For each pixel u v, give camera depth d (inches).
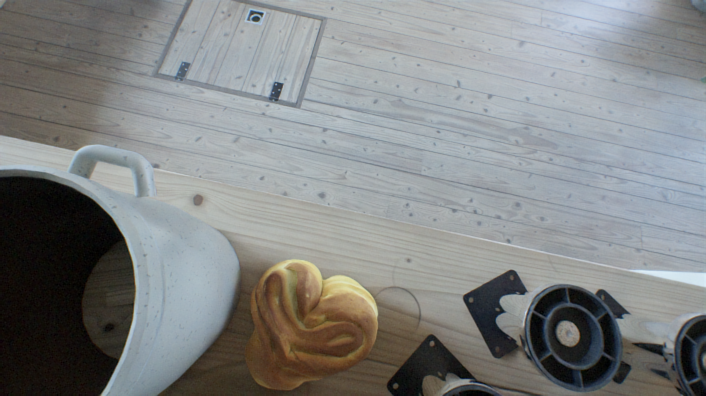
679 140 56.09
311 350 10.37
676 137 56.22
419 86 55.35
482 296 12.96
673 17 64.56
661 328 10.33
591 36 61.50
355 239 13.35
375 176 49.96
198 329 8.40
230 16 56.66
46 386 8.83
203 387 11.42
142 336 5.92
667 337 9.42
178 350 7.66
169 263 7.28
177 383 11.40
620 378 12.44
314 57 55.47
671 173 54.04
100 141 48.32
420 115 53.70
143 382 6.70
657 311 13.41
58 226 9.61
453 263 13.36
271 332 10.48
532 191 51.19
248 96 52.35
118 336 10.73
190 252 8.39
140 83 51.59
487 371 12.26
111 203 6.51
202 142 49.47
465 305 12.91
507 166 52.15
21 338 9.19
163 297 6.67
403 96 54.53
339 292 11.13
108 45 53.17
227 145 49.63
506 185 51.16
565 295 9.33
